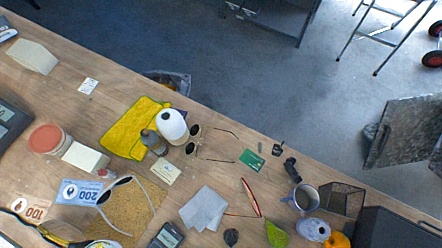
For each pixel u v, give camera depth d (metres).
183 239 0.671
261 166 0.787
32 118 0.834
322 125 1.882
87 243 0.653
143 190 0.720
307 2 2.193
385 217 0.624
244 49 2.197
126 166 0.784
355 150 1.798
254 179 0.770
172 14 2.376
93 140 0.821
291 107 1.947
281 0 2.301
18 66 0.949
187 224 0.711
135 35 2.257
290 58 2.157
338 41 2.246
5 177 0.767
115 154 0.798
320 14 2.392
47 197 0.742
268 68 2.109
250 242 0.694
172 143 0.794
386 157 1.550
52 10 2.387
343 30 2.304
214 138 0.828
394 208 0.736
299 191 0.749
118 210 0.725
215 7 2.282
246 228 0.709
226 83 2.040
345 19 2.366
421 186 1.690
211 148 0.813
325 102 1.969
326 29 2.308
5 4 2.417
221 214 0.710
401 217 0.626
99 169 0.754
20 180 0.763
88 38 2.238
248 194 0.750
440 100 1.318
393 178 1.712
